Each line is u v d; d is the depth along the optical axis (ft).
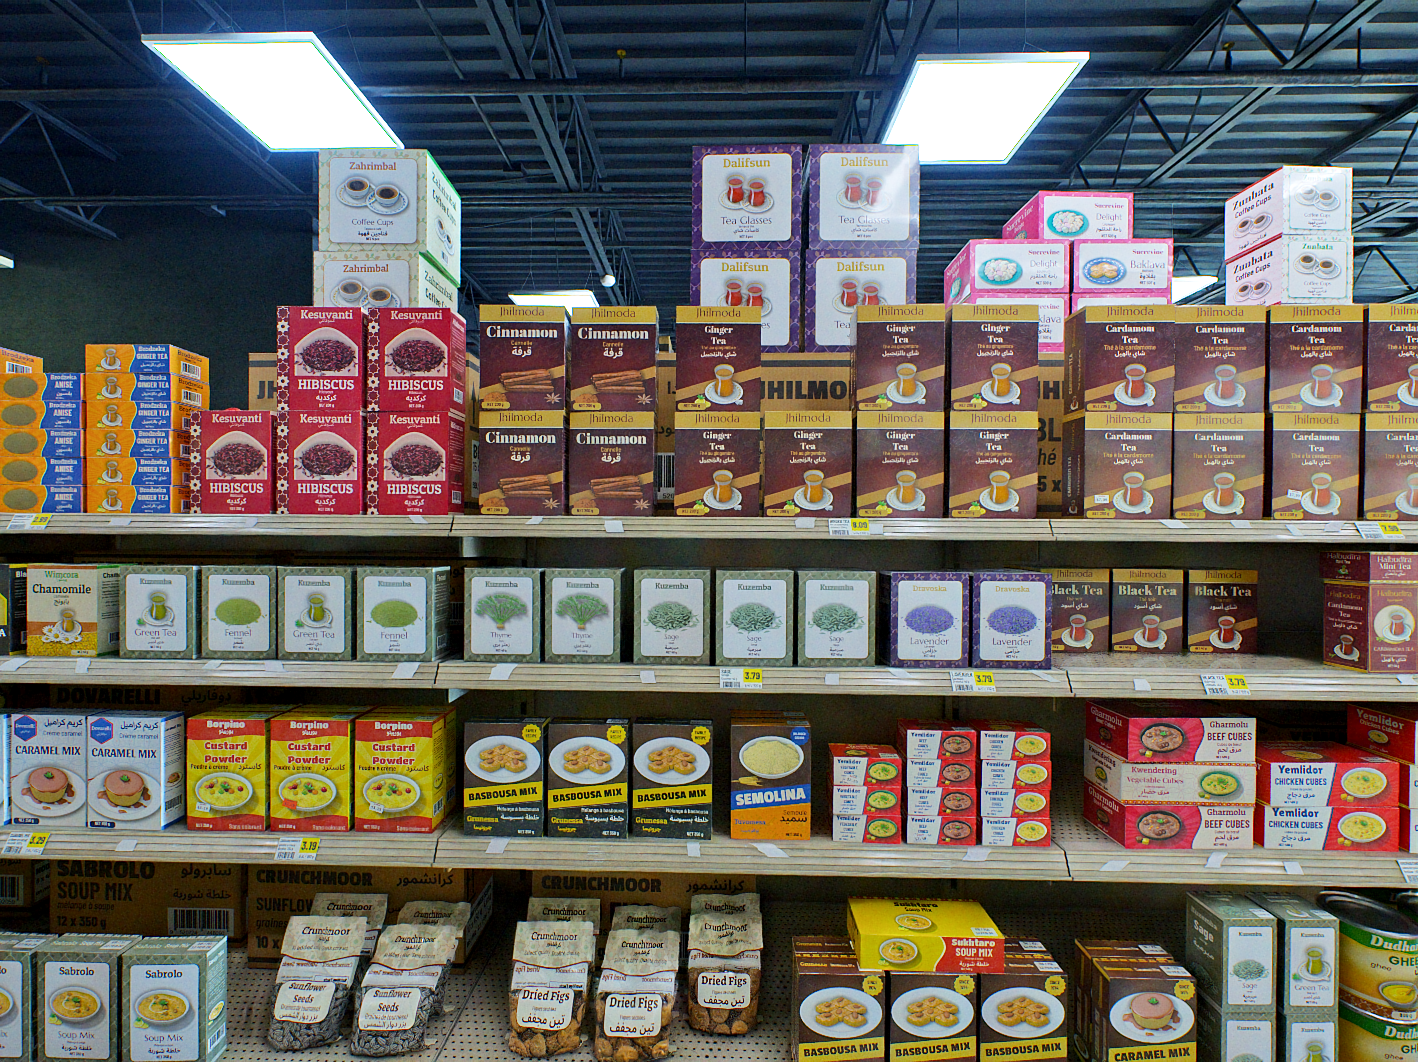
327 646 2.935
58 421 3.136
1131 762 2.861
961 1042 2.721
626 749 2.907
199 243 12.504
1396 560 2.818
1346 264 4.311
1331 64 10.045
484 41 9.553
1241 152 12.189
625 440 3.073
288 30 9.480
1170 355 2.993
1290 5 8.801
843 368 3.501
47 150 12.586
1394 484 2.973
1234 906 2.755
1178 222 15.022
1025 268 4.360
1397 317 2.966
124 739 2.964
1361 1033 2.727
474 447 3.630
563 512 3.085
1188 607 3.272
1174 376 3.016
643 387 3.074
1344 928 2.771
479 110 8.830
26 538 3.748
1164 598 3.275
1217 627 3.267
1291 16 9.095
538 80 7.849
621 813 2.910
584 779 2.912
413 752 2.945
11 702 3.797
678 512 3.069
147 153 12.604
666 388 3.527
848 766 2.893
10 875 3.921
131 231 12.539
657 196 10.706
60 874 3.684
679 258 17.314
